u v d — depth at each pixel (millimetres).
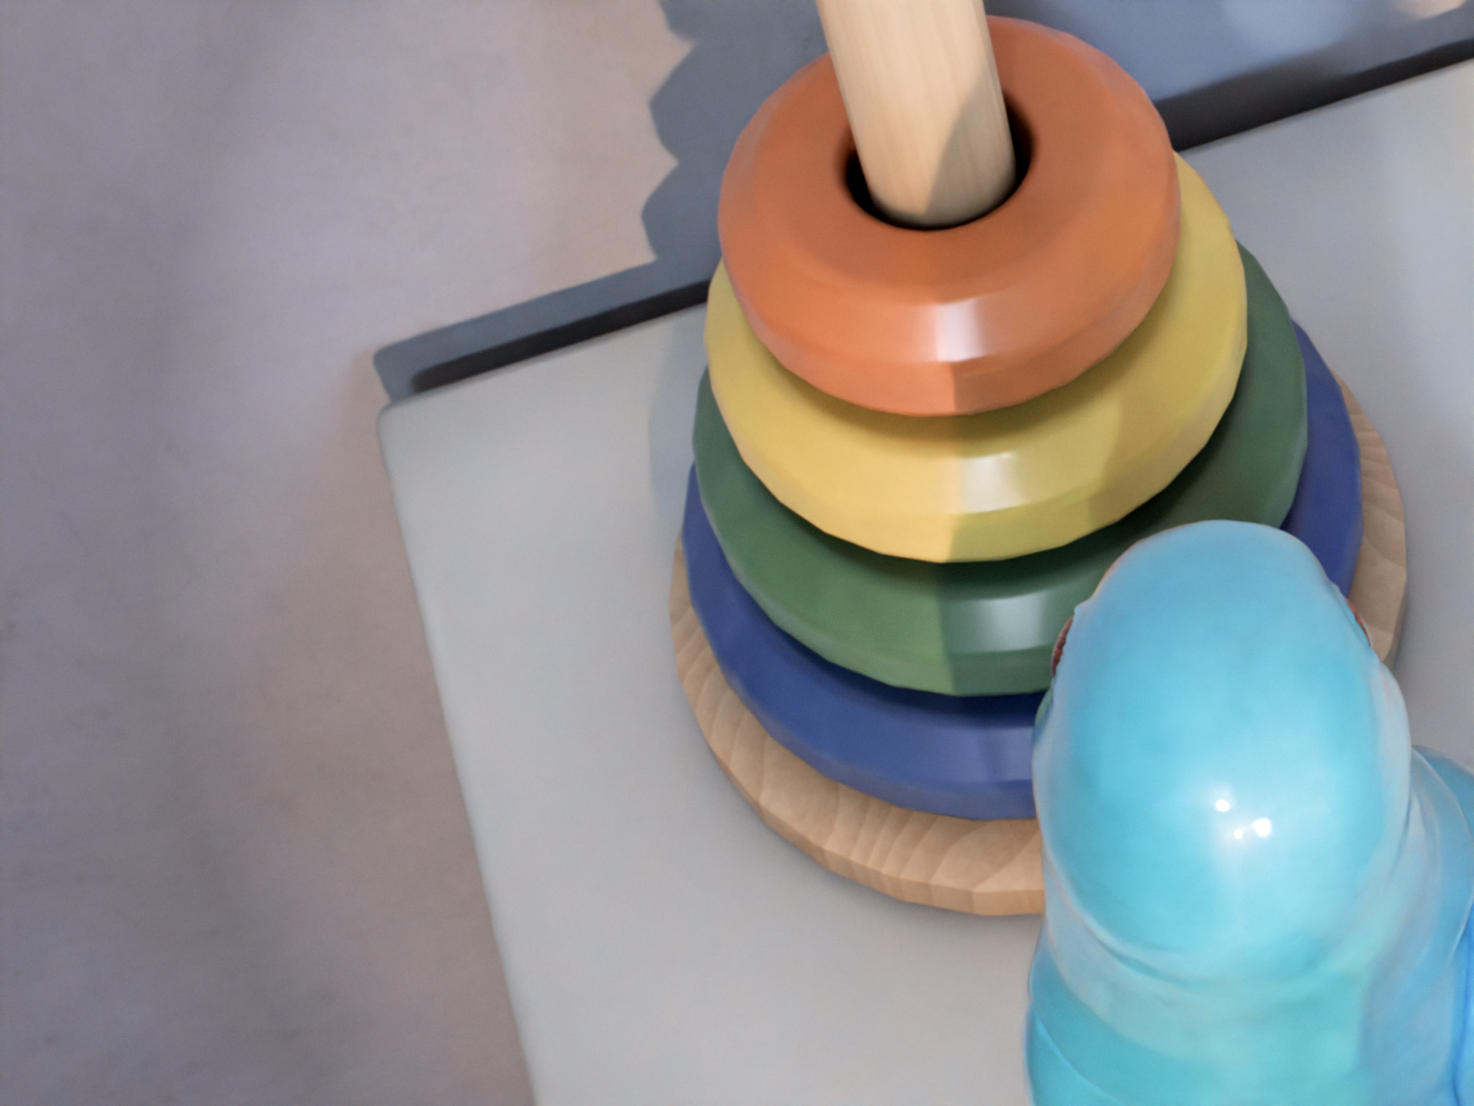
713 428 474
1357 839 334
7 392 554
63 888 687
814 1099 481
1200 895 328
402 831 717
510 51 529
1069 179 423
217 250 543
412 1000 783
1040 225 419
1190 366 443
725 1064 485
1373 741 334
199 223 536
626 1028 490
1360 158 580
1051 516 436
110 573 605
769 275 423
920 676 458
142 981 731
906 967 493
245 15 502
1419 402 548
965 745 470
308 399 583
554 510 548
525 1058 491
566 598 537
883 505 435
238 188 533
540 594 538
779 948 496
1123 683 328
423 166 544
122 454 578
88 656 623
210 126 519
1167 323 442
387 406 565
